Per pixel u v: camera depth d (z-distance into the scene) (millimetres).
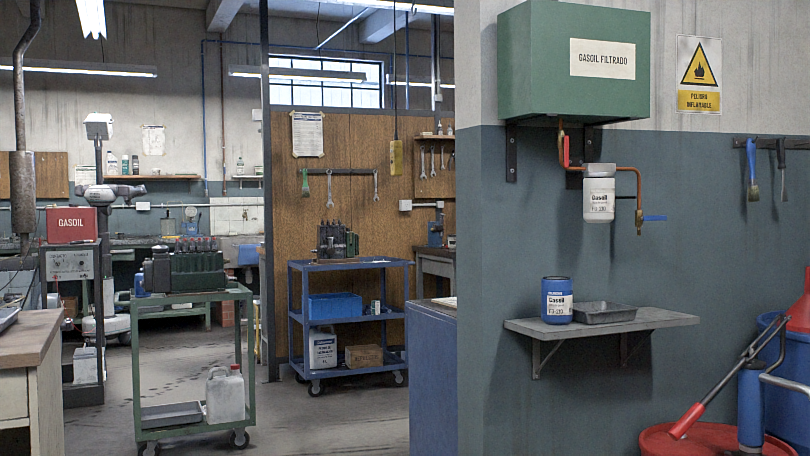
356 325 4900
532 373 1869
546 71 1636
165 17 6850
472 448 1880
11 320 1736
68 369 4776
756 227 2177
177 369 5068
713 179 2099
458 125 1900
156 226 6895
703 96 2069
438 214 5115
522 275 1849
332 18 7395
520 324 1767
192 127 6991
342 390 4464
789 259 2240
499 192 1811
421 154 4987
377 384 4596
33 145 6447
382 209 4942
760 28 2150
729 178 2125
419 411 2317
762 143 2166
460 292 1919
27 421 1453
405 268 4481
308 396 4339
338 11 7119
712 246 2109
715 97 2088
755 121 2158
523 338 1858
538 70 1627
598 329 1718
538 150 1853
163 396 4379
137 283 3468
